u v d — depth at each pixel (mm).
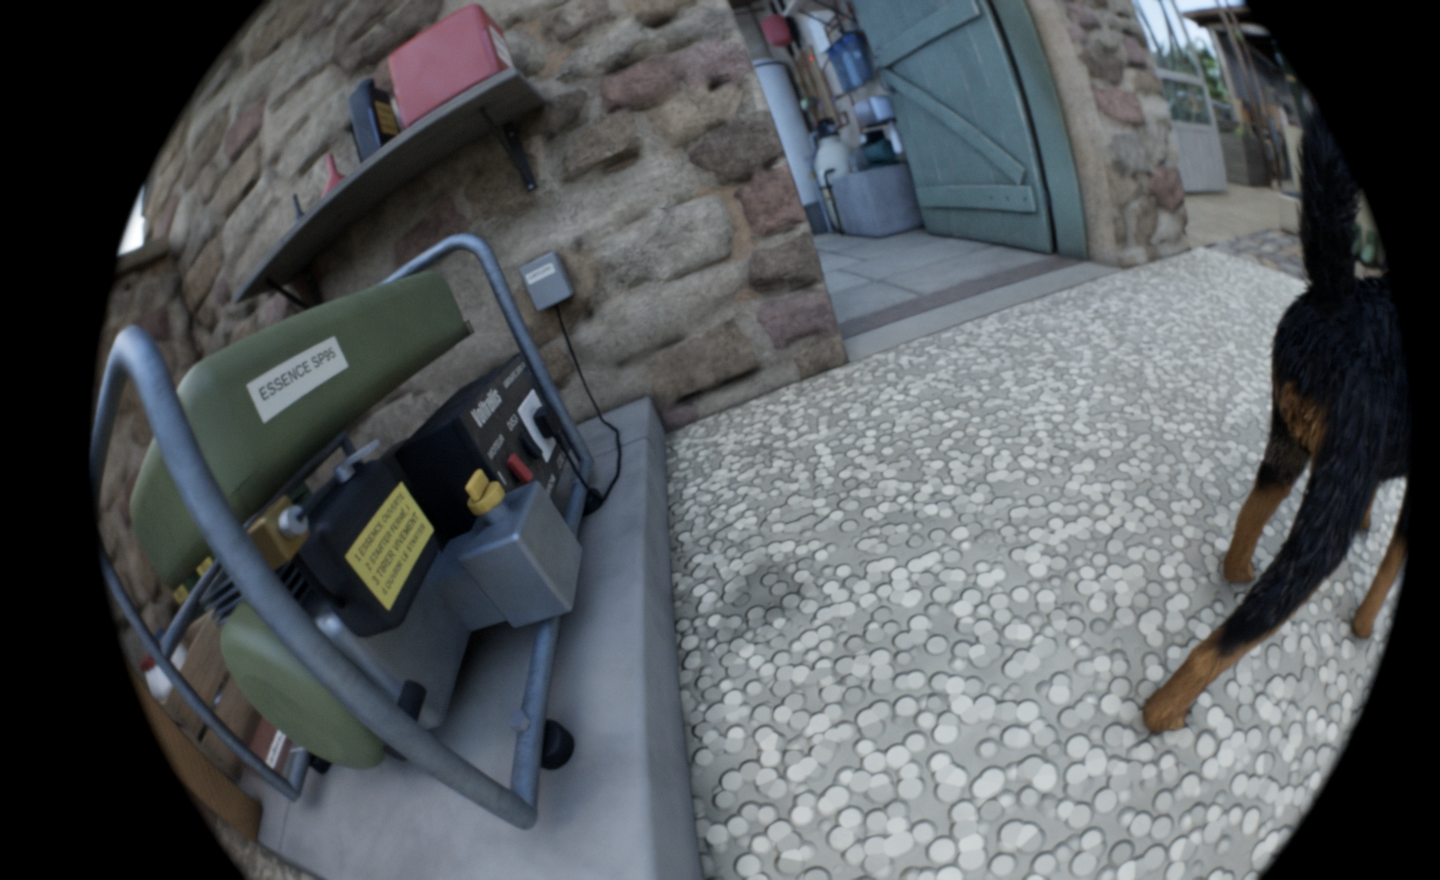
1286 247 879
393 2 477
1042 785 266
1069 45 792
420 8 519
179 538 153
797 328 1057
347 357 298
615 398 1035
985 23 1005
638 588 500
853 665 447
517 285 892
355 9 438
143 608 303
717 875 290
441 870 226
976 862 235
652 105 794
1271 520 319
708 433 1016
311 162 626
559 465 638
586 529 638
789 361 1102
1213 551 348
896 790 318
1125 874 160
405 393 957
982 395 789
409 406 960
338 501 240
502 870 232
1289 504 312
